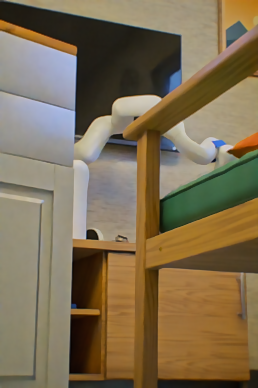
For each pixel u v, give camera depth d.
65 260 1.558
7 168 1.503
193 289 2.734
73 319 2.872
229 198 1.286
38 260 1.522
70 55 1.660
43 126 1.580
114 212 3.114
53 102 1.608
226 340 2.744
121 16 3.315
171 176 3.251
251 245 1.249
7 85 1.539
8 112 1.529
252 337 3.243
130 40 3.231
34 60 1.594
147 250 1.501
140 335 1.486
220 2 3.516
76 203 2.765
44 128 1.581
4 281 1.457
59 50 1.649
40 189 1.551
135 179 3.182
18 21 3.049
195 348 2.690
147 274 1.502
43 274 1.524
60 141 1.603
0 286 1.449
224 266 1.520
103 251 2.654
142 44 3.250
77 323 2.826
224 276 2.794
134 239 3.124
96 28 3.179
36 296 1.498
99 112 3.106
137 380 1.480
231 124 3.423
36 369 1.476
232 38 3.509
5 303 1.450
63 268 1.551
